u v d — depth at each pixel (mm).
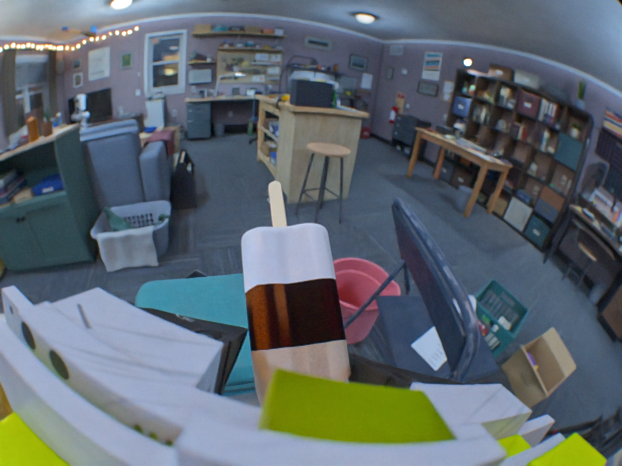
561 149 1520
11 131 1460
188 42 3272
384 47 4335
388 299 755
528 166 2139
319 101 1726
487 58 2315
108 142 1244
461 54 2724
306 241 123
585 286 1485
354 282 1238
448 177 3333
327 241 127
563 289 1459
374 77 4787
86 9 1379
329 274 117
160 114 3642
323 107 1765
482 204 2812
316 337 102
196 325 77
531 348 918
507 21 1199
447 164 3303
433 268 414
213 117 4303
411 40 3551
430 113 3787
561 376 625
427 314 705
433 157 3977
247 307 111
